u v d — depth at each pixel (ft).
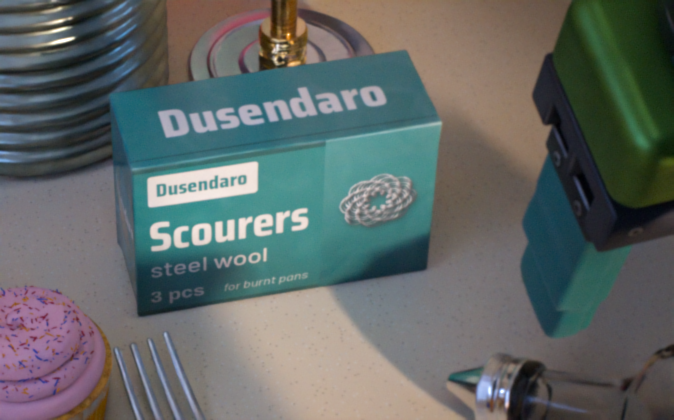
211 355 2.400
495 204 2.585
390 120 2.334
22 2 2.443
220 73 2.744
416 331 2.419
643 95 1.497
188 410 2.335
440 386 2.351
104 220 2.587
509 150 2.664
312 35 2.801
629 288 2.462
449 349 2.395
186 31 2.884
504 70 2.792
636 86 1.501
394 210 2.412
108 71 2.578
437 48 2.835
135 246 2.370
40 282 2.504
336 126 2.329
